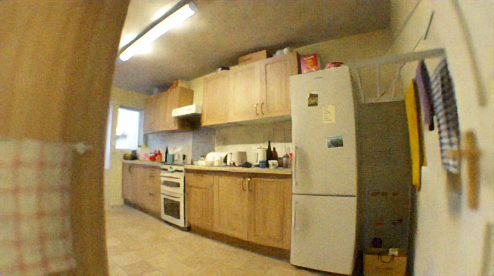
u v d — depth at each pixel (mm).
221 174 2286
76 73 507
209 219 2318
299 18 1943
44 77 429
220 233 2284
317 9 1777
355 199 1433
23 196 326
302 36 2274
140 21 1910
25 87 387
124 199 3806
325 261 1480
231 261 1796
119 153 3833
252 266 1699
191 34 2244
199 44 2477
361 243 1850
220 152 2885
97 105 564
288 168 1984
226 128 3075
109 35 594
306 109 1755
